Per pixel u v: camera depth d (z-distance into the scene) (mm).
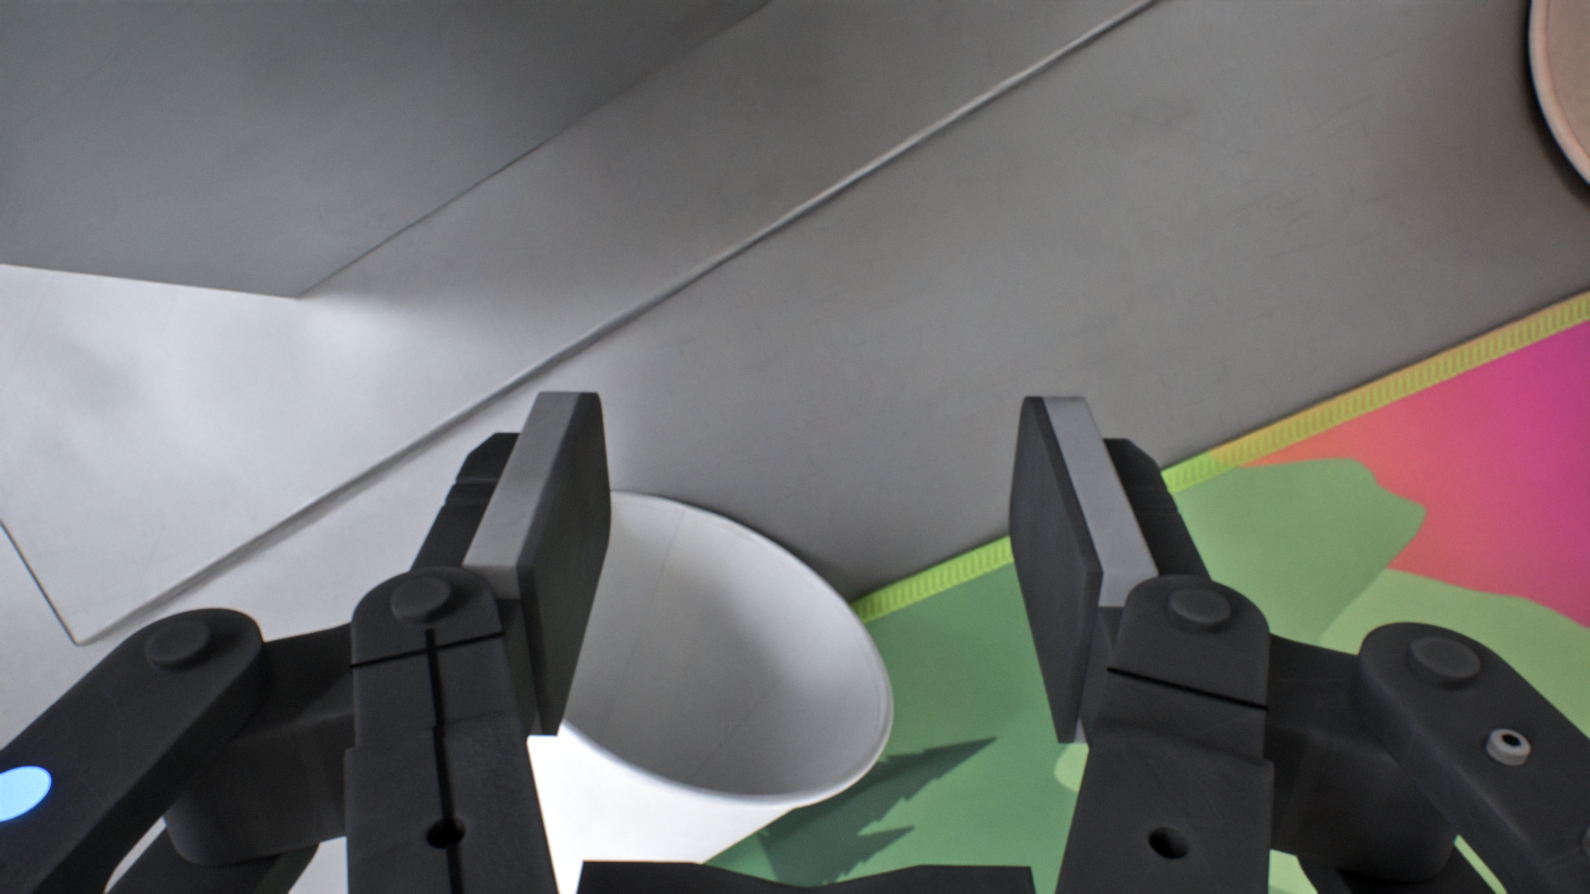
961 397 219
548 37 171
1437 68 210
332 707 96
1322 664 101
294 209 179
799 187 212
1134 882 69
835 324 219
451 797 75
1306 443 213
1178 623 97
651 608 218
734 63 211
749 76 211
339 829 101
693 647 220
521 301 216
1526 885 78
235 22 123
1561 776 83
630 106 213
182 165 146
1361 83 211
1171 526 119
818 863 223
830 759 191
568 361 222
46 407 222
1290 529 214
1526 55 209
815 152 212
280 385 220
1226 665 93
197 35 121
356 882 69
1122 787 76
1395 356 214
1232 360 216
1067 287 216
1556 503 211
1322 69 212
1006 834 220
